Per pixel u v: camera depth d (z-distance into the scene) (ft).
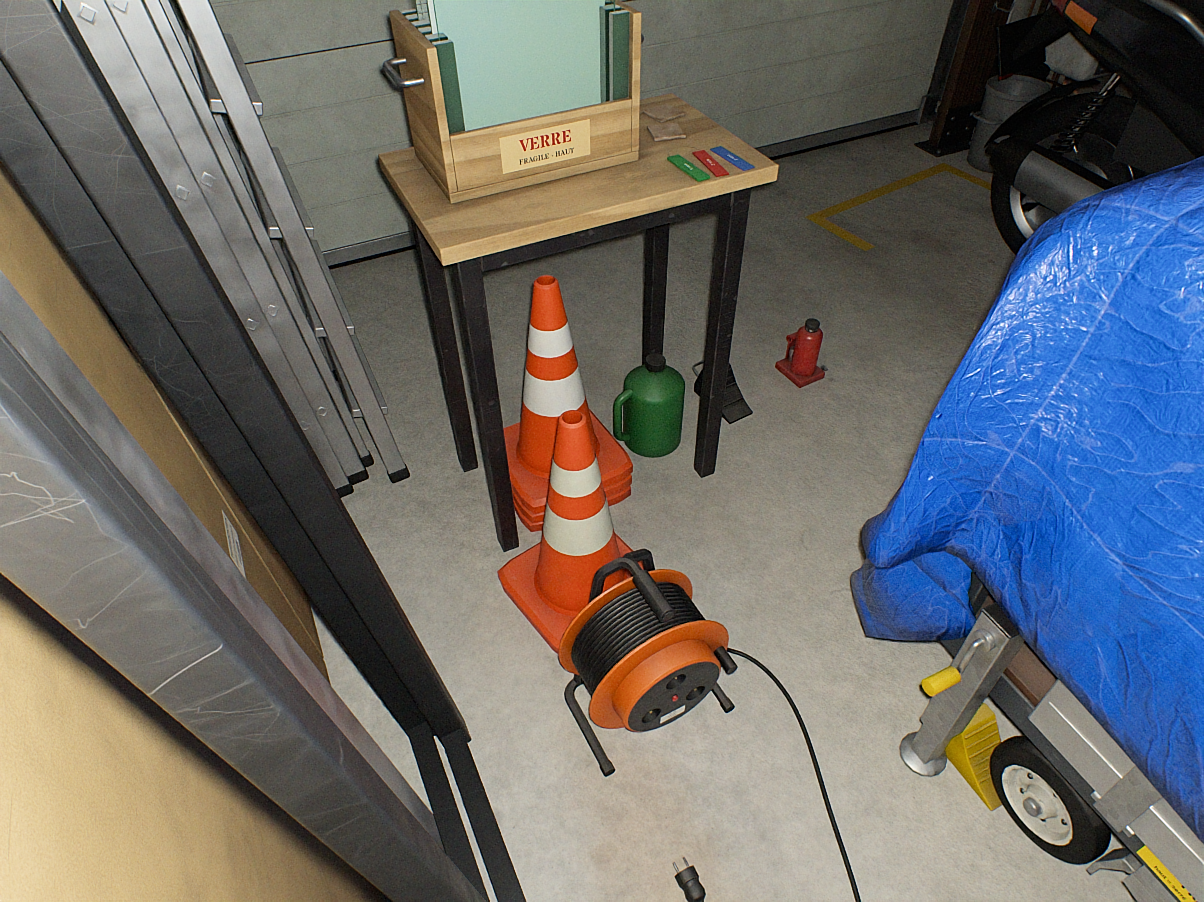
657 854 4.349
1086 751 3.398
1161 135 6.556
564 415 4.512
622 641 4.298
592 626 4.447
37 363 1.759
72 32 1.858
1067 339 2.775
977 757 4.537
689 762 4.711
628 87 4.316
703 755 4.740
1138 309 2.536
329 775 1.458
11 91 1.955
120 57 3.836
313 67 7.338
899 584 4.114
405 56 4.136
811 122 10.265
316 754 1.395
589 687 4.509
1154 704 2.884
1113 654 2.991
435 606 5.538
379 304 8.222
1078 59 10.600
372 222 8.545
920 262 8.591
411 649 3.947
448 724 4.572
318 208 8.190
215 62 3.998
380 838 1.710
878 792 4.564
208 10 3.847
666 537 5.937
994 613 3.557
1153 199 2.514
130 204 2.112
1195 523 2.577
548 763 4.724
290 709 1.304
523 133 4.178
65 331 2.605
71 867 1.463
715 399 5.788
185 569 1.090
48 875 1.384
